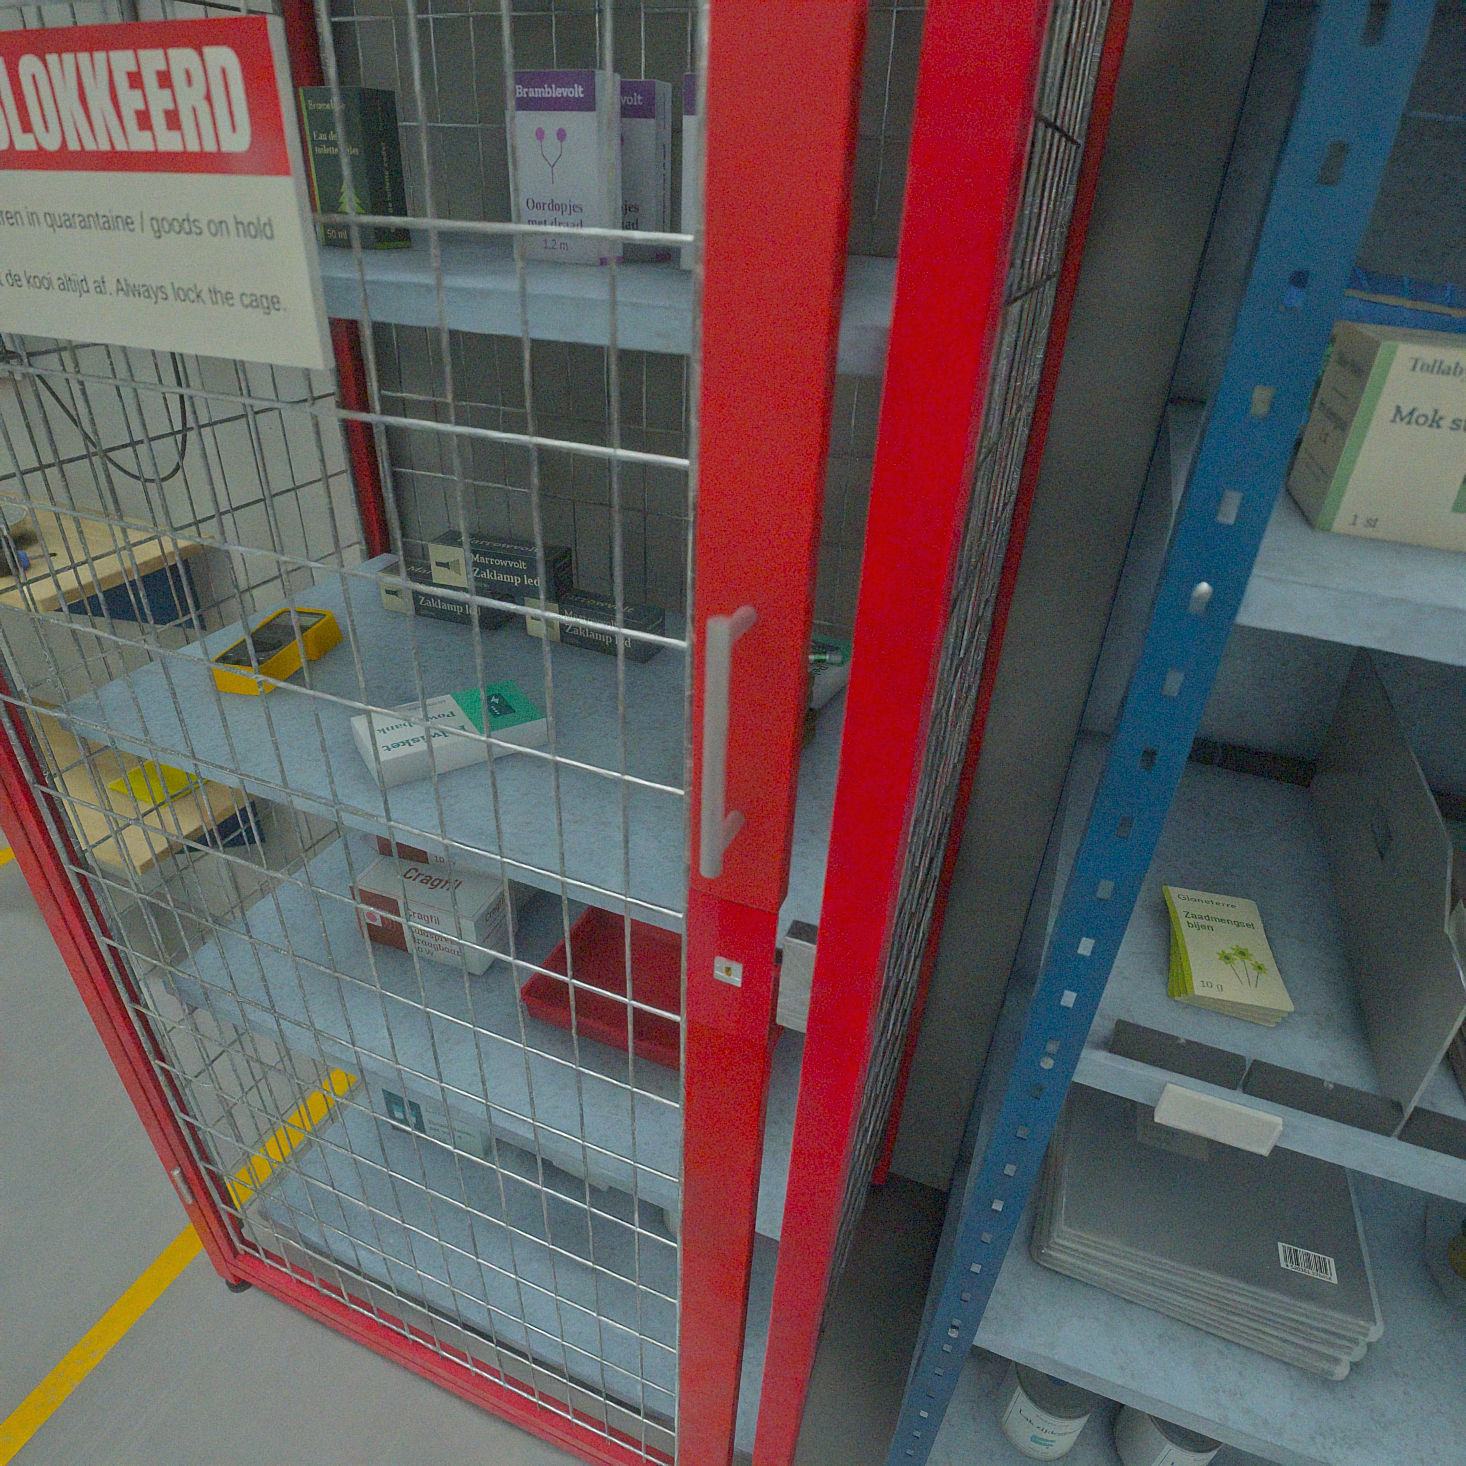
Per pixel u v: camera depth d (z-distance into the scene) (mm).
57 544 1415
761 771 520
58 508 657
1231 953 727
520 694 909
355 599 1160
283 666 969
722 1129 696
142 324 531
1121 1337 867
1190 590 481
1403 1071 612
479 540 1075
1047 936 764
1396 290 722
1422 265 752
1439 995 582
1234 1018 694
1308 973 738
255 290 490
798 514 438
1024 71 325
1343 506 520
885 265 791
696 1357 896
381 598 1166
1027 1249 939
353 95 664
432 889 1133
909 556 428
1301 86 374
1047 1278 914
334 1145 997
